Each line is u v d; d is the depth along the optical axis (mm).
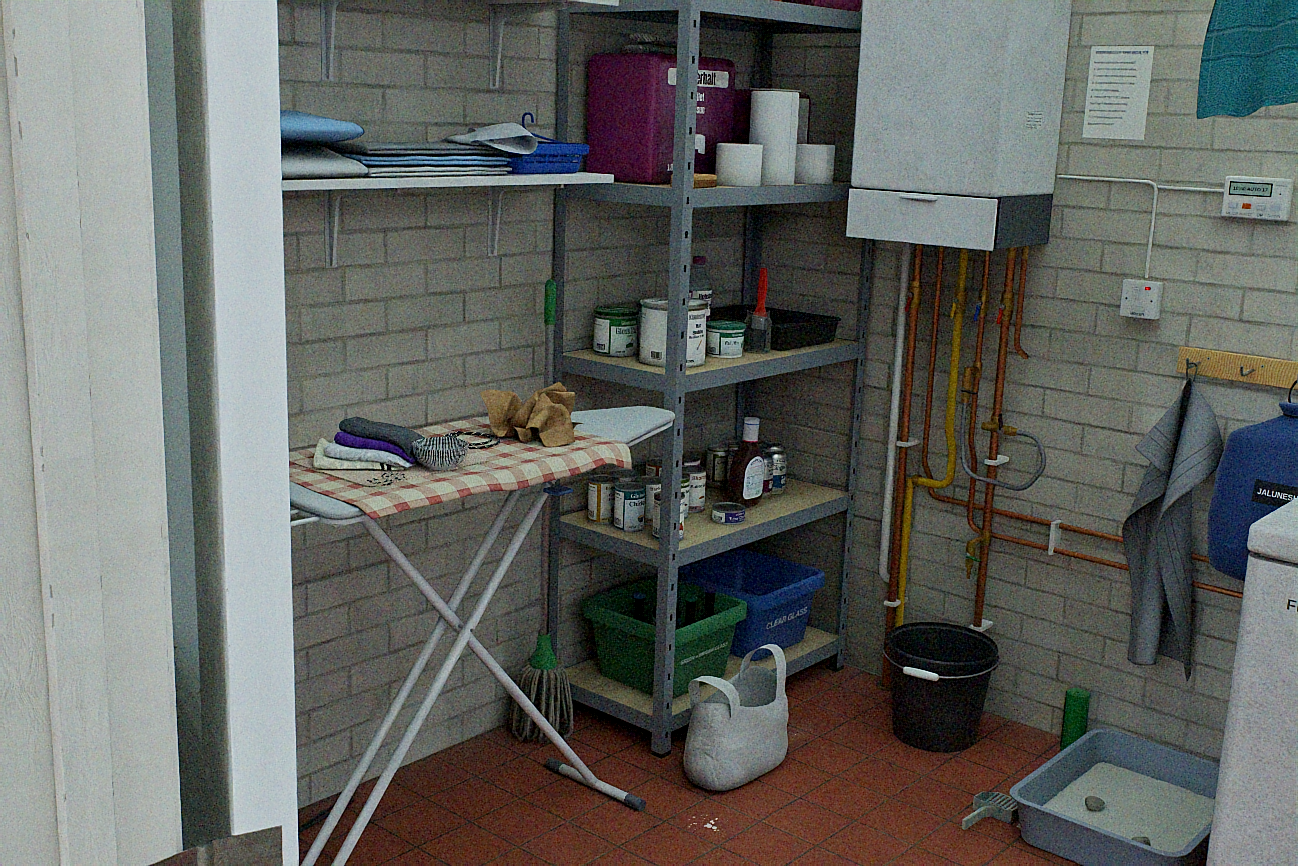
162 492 888
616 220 3548
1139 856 2871
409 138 3008
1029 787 3113
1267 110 3044
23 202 770
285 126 2465
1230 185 3089
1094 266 3353
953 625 3653
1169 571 3196
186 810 1132
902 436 3697
